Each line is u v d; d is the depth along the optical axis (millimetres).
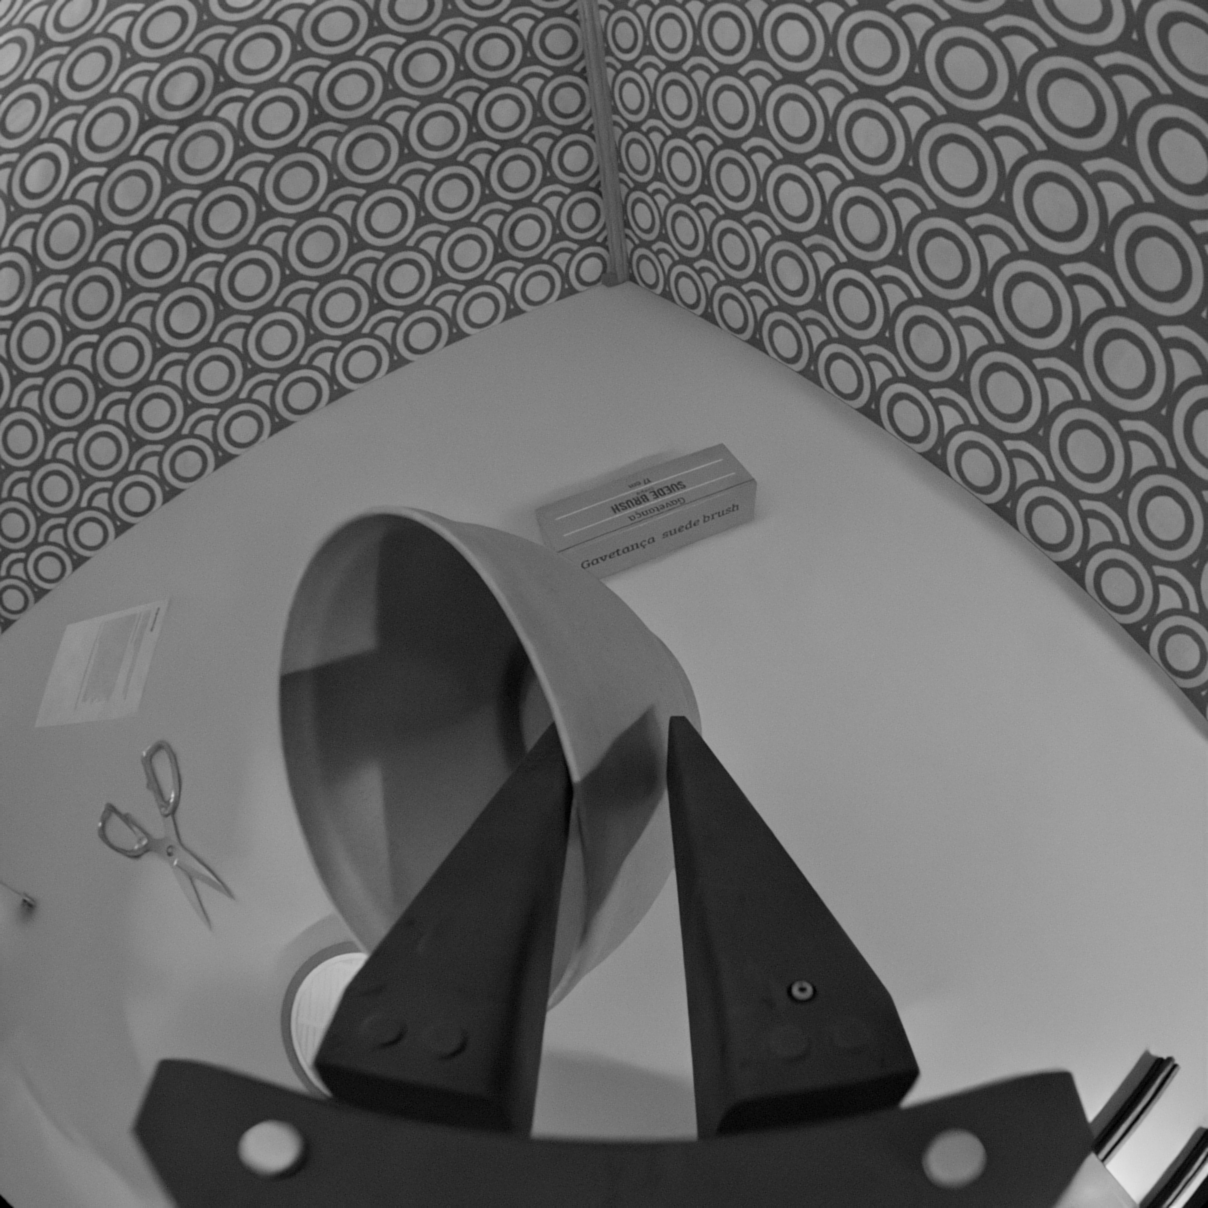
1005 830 339
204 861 380
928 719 399
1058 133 242
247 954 335
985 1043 254
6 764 439
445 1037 50
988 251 365
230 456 691
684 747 123
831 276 532
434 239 662
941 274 420
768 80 422
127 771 431
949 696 407
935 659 427
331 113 472
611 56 552
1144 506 349
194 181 434
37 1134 180
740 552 509
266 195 500
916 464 554
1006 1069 238
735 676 440
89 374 493
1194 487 295
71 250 385
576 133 648
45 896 349
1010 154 289
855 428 593
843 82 362
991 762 371
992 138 292
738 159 527
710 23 414
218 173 446
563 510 494
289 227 545
